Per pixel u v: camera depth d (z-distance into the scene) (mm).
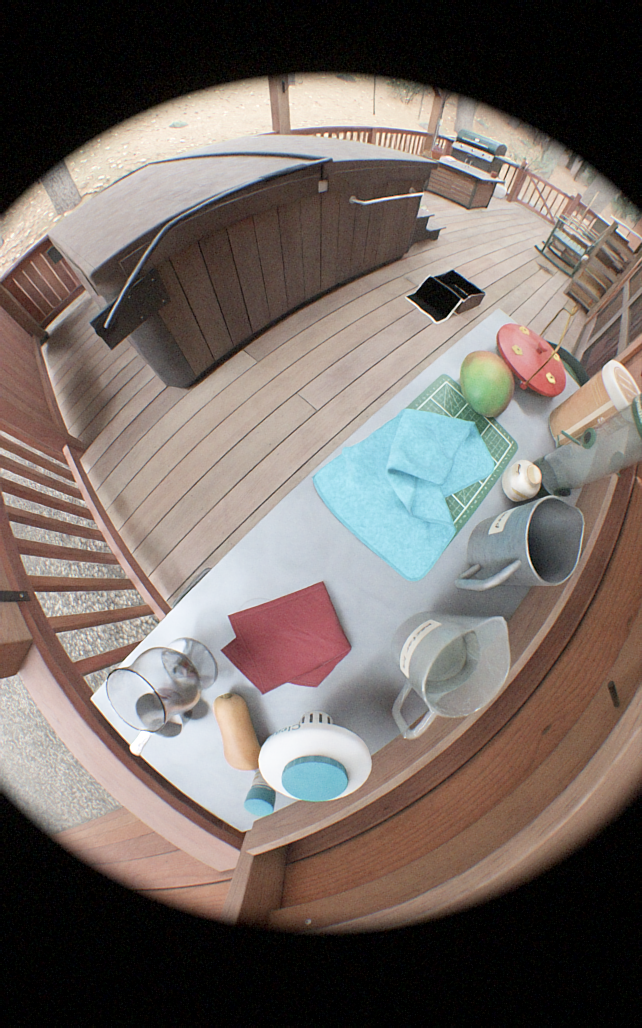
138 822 588
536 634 302
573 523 287
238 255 902
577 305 274
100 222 614
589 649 260
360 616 394
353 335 1510
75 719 300
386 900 89
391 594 400
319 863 206
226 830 306
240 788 326
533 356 421
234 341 1367
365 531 414
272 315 1402
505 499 428
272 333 1510
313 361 1469
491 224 2038
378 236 1294
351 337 1506
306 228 971
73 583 692
